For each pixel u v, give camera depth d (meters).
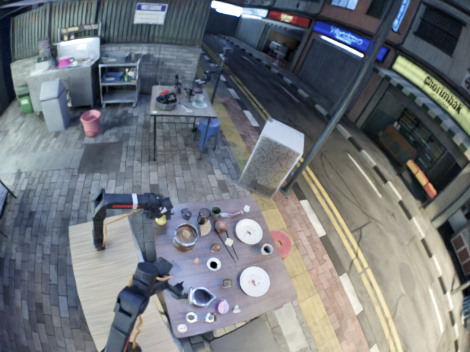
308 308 1.572
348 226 2.560
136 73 2.741
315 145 2.063
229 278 0.954
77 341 0.727
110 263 0.794
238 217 1.257
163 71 3.201
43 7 1.047
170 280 0.852
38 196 1.393
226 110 3.836
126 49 2.566
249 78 6.036
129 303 0.336
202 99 2.224
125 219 0.996
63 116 2.016
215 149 2.855
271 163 2.094
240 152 2.986
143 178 2.108
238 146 3.080
